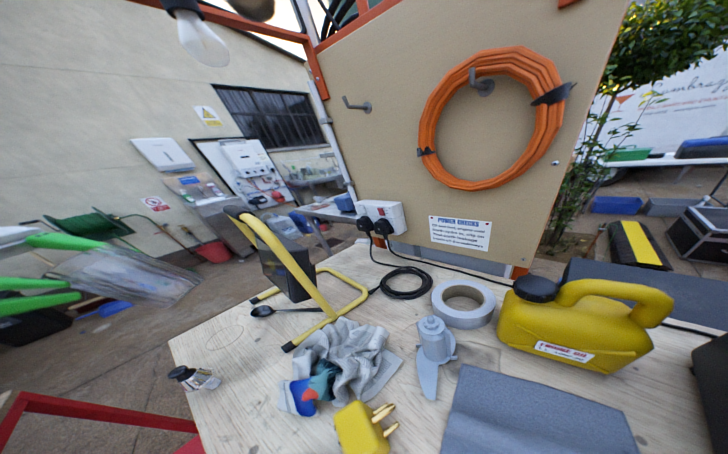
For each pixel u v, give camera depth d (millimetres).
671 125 2671
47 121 1548
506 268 535
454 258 609
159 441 866
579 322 234
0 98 1404
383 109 381
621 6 189
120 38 1666
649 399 240
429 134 338
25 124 1491
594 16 200
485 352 316
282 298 501
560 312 246
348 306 429
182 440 859
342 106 425
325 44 374
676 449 203
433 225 506
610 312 239
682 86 2445
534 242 390
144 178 1982
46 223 1672
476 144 333
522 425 232
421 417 251
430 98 297
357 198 606
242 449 244
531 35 229
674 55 898
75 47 1541
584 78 229
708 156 1688
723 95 2342
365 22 318
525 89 260
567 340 244
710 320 418
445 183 374
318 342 328
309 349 343
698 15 836
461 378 284
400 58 312
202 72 2052
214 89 2211
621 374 267
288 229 2731
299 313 445
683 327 309
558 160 289
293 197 3079
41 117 1527
